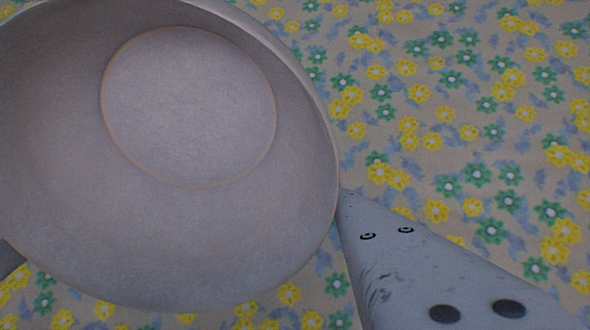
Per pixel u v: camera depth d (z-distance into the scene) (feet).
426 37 1.106
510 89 1.013
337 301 0.847
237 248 0.517
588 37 1.054
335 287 0.859
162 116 0.518
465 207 0.901
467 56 1.067
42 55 0.407
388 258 0.287
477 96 1.015
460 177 0.931
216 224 0.541
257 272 0.479
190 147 0.539
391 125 1.005
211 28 0.444
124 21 0.426
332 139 0.363
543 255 0.843
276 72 0.447
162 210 0.546
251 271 0.485
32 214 0.449
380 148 0.982
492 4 1.131
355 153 0.983
